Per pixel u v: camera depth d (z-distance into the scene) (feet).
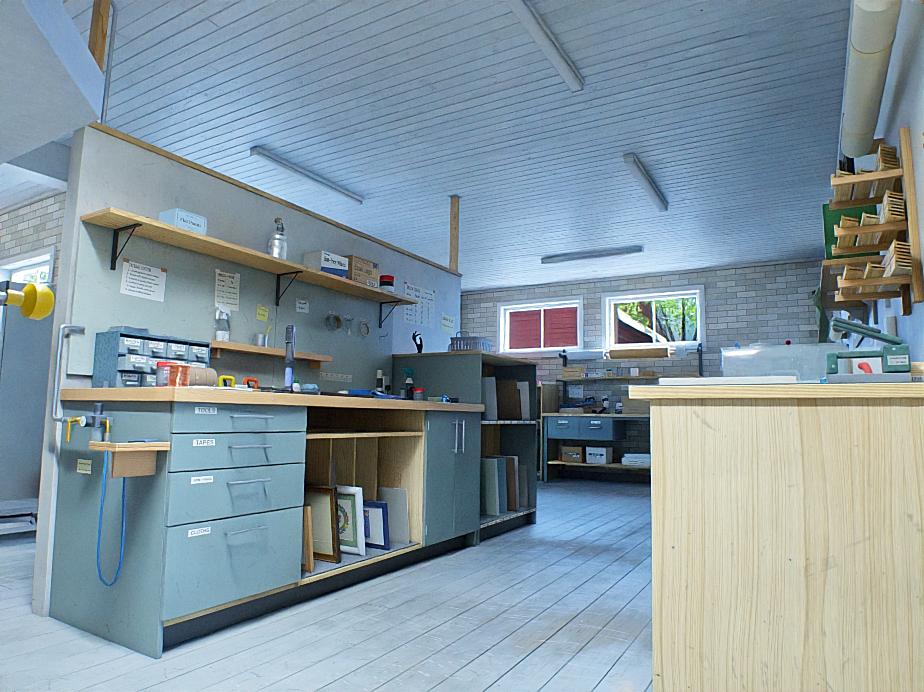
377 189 17.033
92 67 0.560
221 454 7.184
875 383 4.103
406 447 11.223
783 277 23.556
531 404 15.653
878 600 3.983
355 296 13.125
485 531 13.358
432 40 10.165
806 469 4.288
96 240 8.313
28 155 13.565
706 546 4.573
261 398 7.663
